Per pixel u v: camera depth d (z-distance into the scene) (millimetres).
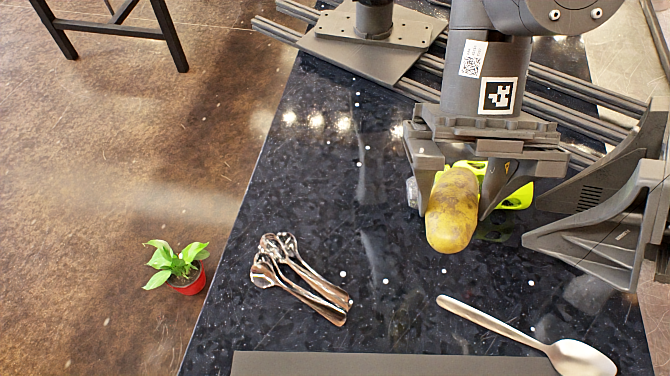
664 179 239
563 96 705
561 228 316
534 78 721
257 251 560
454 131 285
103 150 2090
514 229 568
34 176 2010
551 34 227
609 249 302
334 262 548
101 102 2280
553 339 487
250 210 596
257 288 531
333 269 543
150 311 1627
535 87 719
